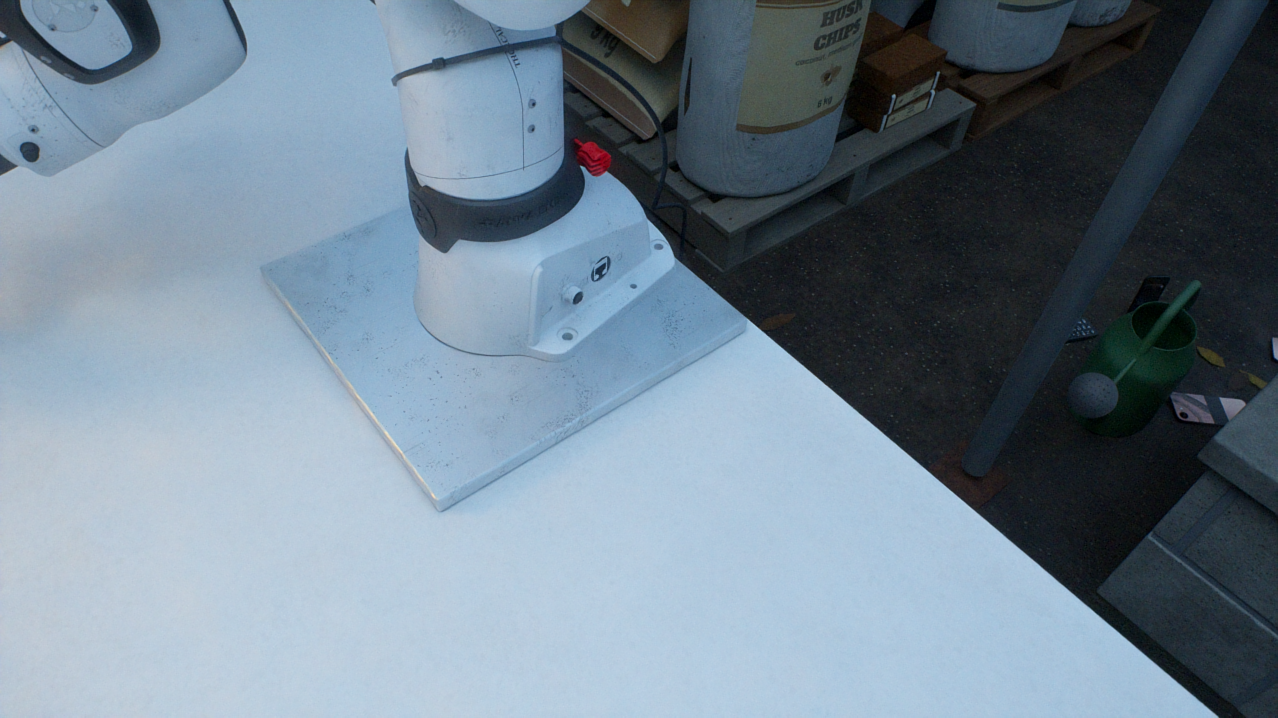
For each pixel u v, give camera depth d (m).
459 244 0.638
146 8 0.575
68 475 0.628
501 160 0.585
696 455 0.663
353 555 0.597
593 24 2.084
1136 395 1.571
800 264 1.943
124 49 0.576
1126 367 1.531
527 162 0.596
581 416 0.665
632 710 0.537
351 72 0.985
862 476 0.657
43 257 0.771
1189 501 1.234
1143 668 0.569
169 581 0.578
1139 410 1.601
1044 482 1.590
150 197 0.830
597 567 0.599
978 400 1.710
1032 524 1.530
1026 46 2.193
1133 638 1.399
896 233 2.027
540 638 0.564
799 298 1.873
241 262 0.778
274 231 0.806
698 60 1.685
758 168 1.799
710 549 0.612
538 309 0.671
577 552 0.606
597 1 1.942
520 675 0.548
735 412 0.692
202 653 0.548
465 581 0.588
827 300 1.873
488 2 0.437
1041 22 2.147
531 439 0.648
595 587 0.589
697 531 0.621
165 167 0.860
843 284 1.907
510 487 0.638
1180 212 2.126
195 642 0.552
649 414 0.687
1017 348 1.806
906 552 0.617
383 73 0.986
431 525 0.614
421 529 0.612
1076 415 1.682
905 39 2.060
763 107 1.690
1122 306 1.901
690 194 1.882
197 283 0.758
